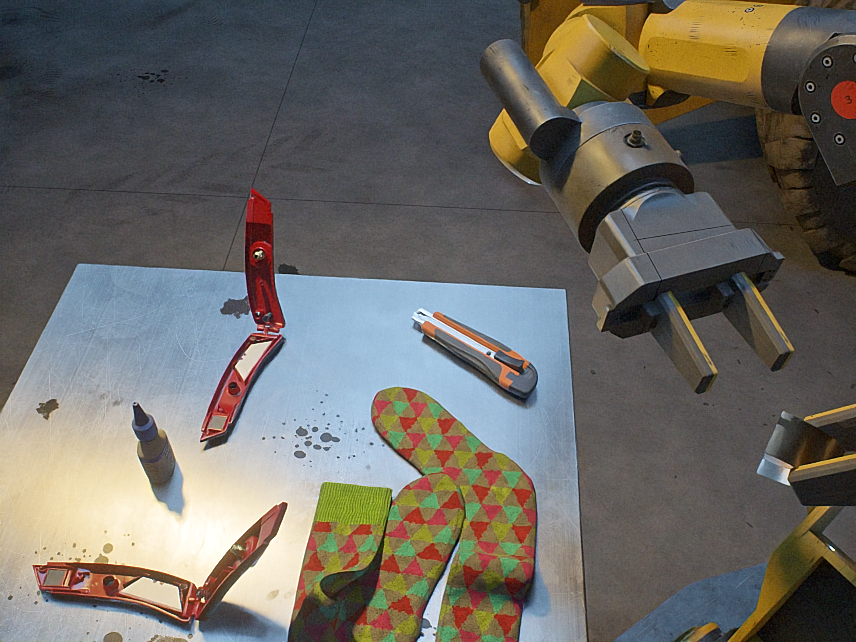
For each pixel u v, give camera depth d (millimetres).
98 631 700
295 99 2904
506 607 707
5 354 2092
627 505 1807
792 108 706
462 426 838
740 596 1487
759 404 1998
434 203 2514
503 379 871
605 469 1870
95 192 2542
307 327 941
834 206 2095
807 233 2181
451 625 697
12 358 2083
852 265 2245
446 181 2588
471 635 691
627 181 538
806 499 424
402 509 772
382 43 3176
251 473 808
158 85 2963
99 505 783
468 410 862
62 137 2742
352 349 919
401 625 696
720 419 1967
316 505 785
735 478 1855
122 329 937
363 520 762
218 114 2838
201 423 849
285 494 792
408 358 910
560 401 871
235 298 972
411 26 3269
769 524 1776
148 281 990
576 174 557
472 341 916
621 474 1861
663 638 1434
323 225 2441
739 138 2760
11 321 2170
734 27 721
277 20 3298
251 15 3326
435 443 823
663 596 1665
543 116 556
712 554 1728
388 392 867
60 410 859
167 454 788
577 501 789
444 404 867
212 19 3302
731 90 740
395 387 871
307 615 661
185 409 861
